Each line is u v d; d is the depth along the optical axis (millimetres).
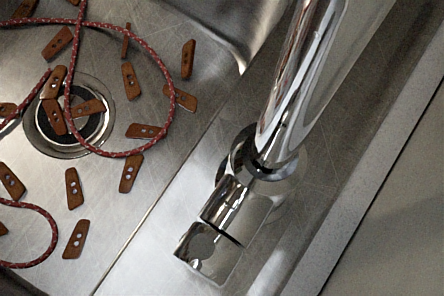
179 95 574
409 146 385
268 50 409
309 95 187
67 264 529
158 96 578
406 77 407
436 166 284
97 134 563
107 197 547
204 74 587
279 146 248
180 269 364
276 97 206
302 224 374
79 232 532
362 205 383
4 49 584
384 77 406
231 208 309
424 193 274
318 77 173
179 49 593
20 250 530
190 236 309
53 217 540
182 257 304
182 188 378
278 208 368
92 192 548
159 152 562
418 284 206
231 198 311
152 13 603
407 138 398
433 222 233
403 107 404
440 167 275
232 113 394
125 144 563
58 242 534
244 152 375
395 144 396
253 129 307
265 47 409
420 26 418
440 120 341
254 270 366
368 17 137
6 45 586
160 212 373
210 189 379
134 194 549
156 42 594
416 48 413
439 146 303
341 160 387
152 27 599
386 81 404
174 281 362
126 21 599
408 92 407
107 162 557
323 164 387
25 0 595
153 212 373
